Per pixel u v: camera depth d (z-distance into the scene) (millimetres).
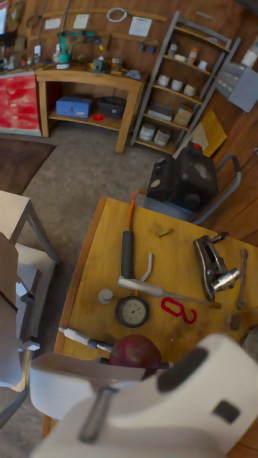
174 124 1658
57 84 1489
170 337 335
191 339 341
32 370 89
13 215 484
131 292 367
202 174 682
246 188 698
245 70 470
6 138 1675
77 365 130
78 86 1632
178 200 776
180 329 349
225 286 354
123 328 326
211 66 1134
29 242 1210
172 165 832
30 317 853
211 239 444
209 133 1178
